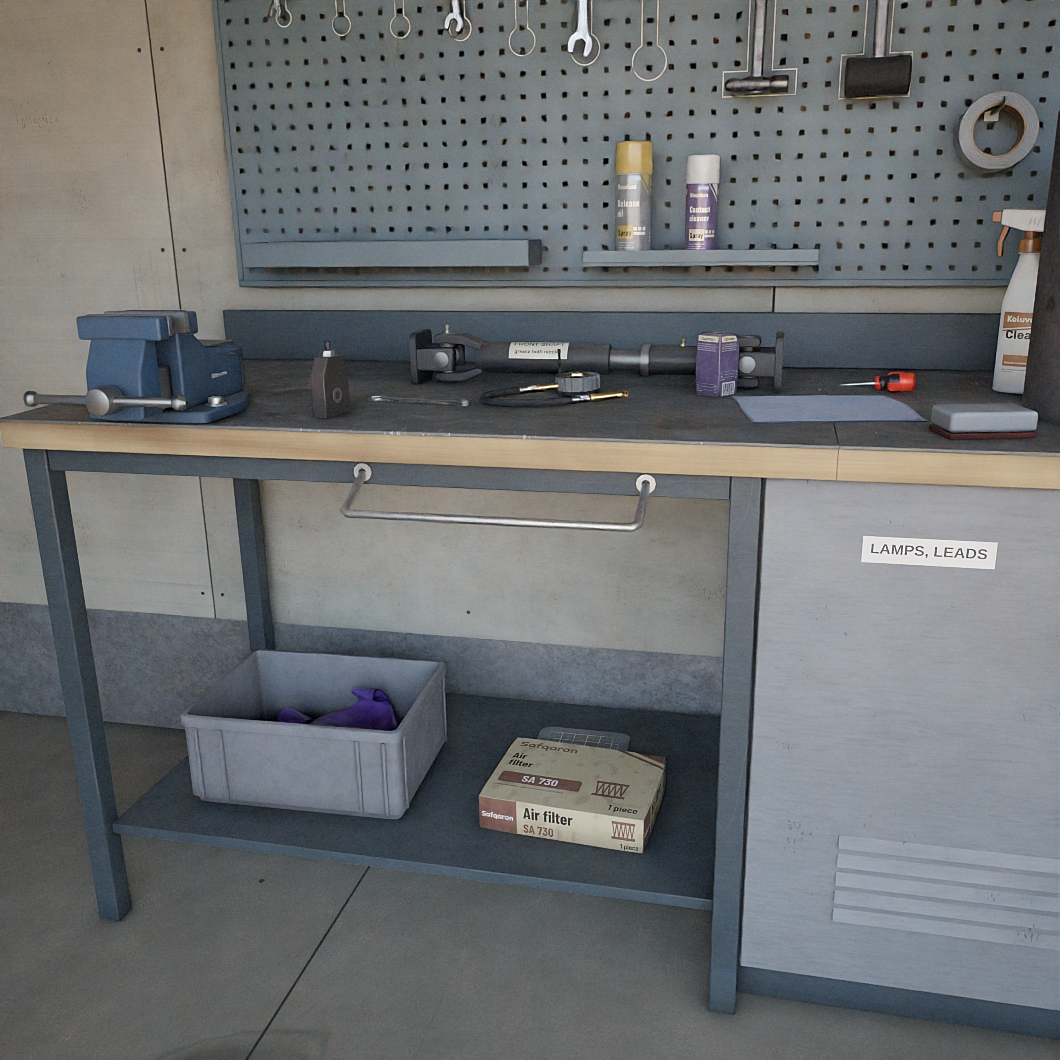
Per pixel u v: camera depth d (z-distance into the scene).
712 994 1.564
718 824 1.478
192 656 2.412
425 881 1.895
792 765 1.425
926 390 1.638
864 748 1.394
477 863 1.636
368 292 2.061
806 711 1.398
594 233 1.900
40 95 2.096
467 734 2.046
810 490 1.310
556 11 1.805
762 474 1.292
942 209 1.759
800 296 1.880
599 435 1.336
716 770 1.899
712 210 1.767
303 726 1.727
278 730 1.736
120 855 1.790
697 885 1.574
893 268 1.804
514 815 1.703
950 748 1.367
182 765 1.945
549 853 1.659
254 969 1.678
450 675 2.271
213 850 1.999
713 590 2.080
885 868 1.434
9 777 2.275
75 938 1.758
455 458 1.378
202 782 1.799
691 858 1.640
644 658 2.155
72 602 1.631
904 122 1.734
